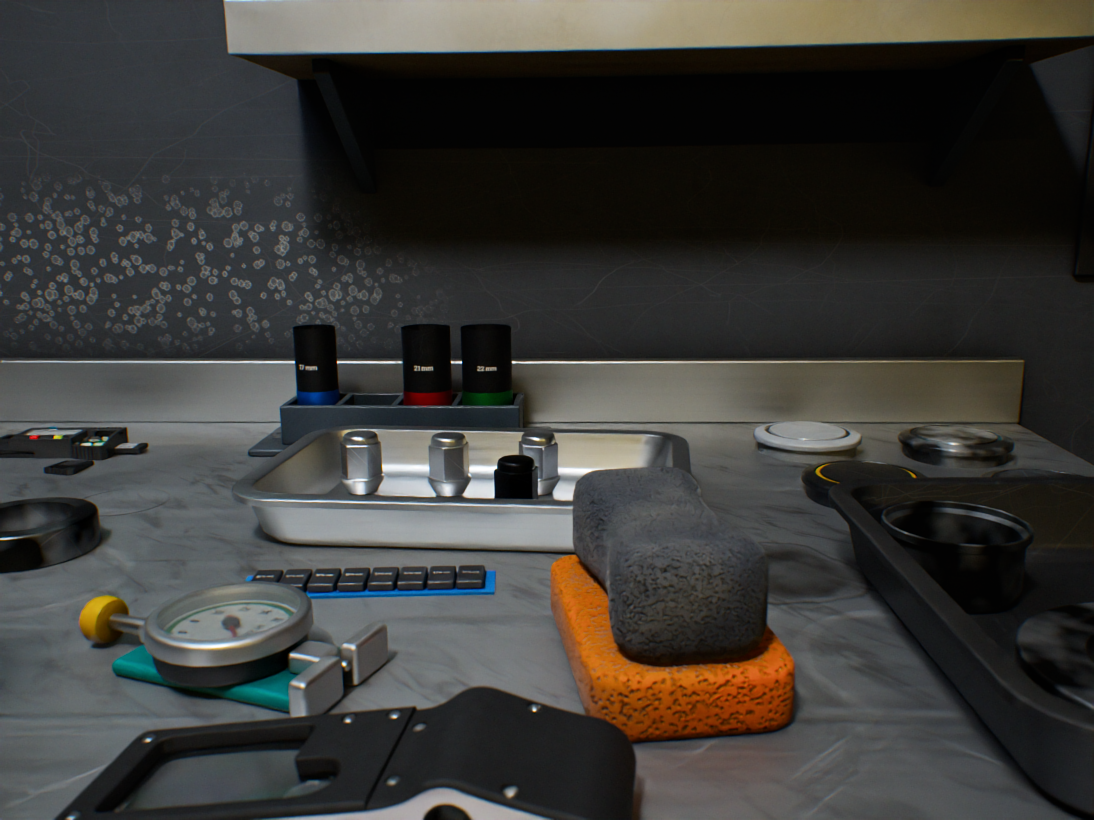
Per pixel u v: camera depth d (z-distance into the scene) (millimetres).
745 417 693
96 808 249
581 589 352
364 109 649
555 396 695
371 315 704
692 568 287
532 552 449
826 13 527
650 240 685
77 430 635
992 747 293
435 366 620
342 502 437
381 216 689
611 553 304
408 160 680
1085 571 417
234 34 542
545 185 680
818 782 276
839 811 263
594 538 348
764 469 580
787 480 558
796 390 687
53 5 669
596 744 254
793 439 596
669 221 682
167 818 239
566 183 679
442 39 538
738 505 514
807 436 601
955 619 296
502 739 247
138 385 706
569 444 556
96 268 705
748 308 692
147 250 701
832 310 690
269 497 442
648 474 366
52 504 478
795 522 488
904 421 689
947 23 526
